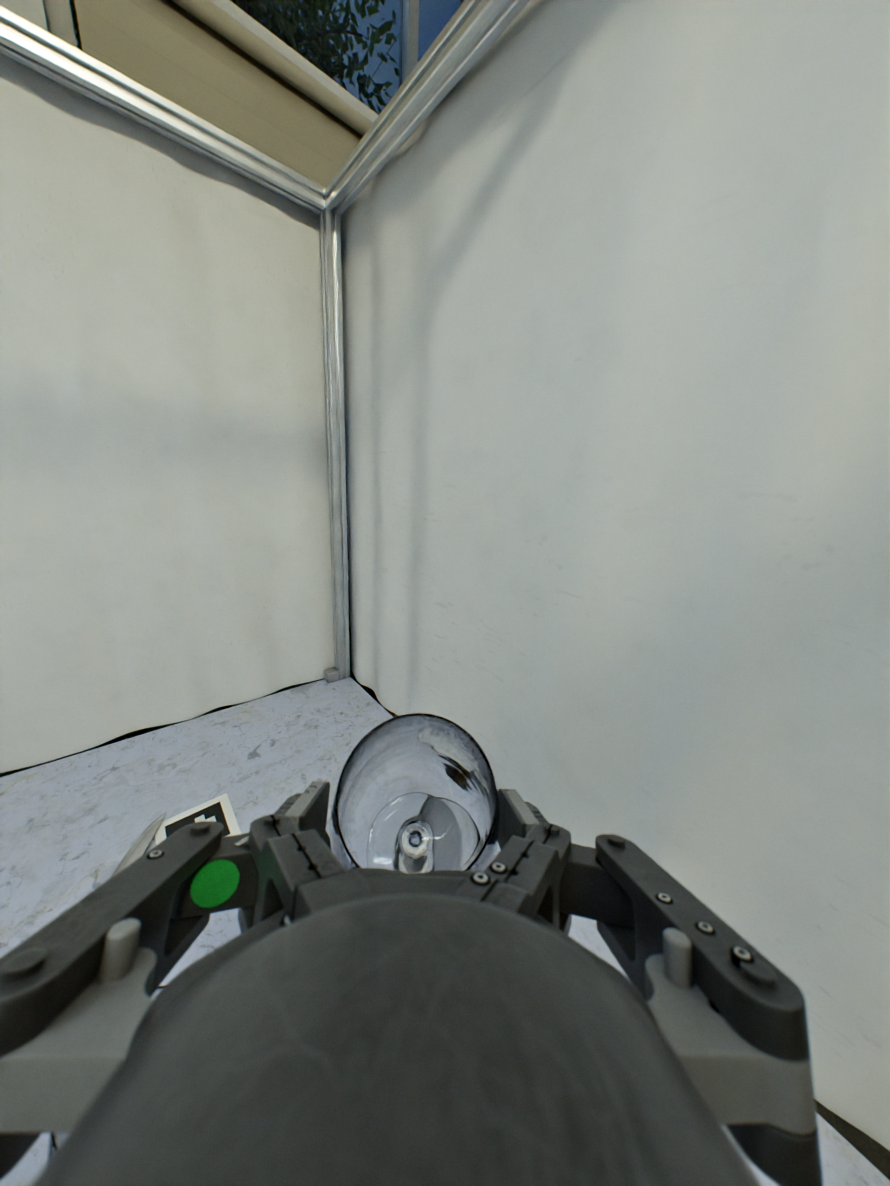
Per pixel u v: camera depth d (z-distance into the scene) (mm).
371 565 832
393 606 768
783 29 255
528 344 445
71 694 645
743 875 354
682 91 298
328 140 1186
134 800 581
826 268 252
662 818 395
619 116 335
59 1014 59
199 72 969
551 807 507
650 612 380
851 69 233
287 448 765
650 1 305
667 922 80
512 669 542
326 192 664
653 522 365
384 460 711
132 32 883
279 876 81
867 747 275
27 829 526
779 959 338
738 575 314
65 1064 53
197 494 688
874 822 276
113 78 486
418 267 572
